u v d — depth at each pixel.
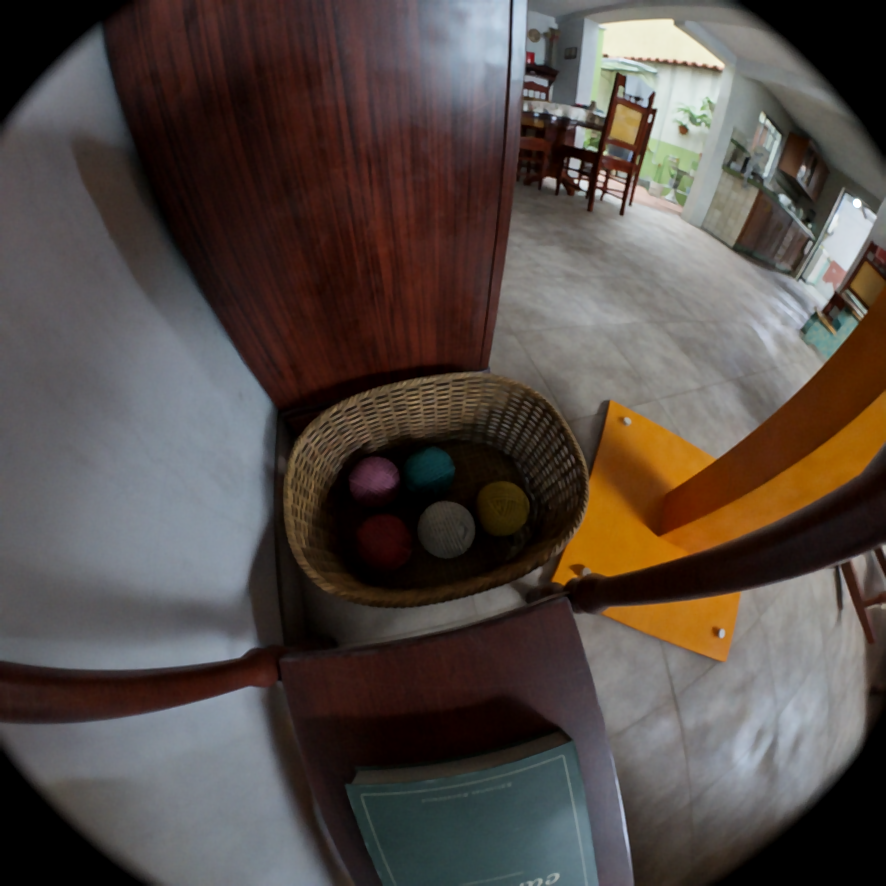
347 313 0.376
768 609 0.310
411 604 0.275
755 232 1.537
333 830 0.104
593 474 0.510
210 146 0.145
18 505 0.056
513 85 0.157
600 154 1.189
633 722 0.270
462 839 0.090
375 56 0.119
